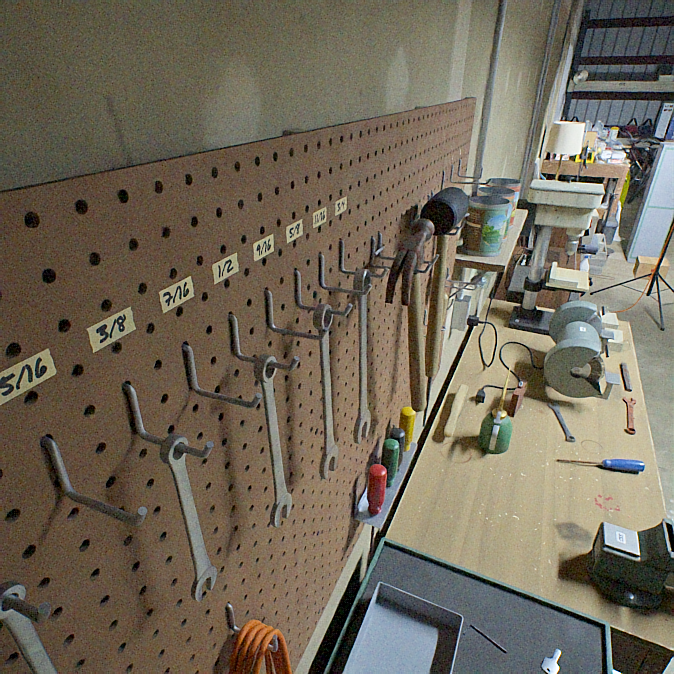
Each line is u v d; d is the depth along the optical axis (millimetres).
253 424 423
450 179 975
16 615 205
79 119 241
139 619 331
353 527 838
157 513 326
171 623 368
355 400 691
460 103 921
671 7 8386
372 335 708
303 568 632
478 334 1973
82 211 229
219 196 315
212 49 316
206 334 333
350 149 493
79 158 245
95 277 240
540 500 1204
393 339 822
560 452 1358
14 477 222
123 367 269
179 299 299
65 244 221
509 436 1329
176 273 293
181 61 293
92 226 232
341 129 463
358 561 1039
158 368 297
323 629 884
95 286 241
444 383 1754
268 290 399
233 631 474
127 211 249
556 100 5672
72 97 235
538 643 860
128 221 251
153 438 284
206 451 267
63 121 233
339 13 462
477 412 1516
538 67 2611
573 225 1788
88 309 240
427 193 829
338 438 655
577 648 853
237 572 455
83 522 266
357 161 516
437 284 791
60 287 223
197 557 322
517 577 1020
